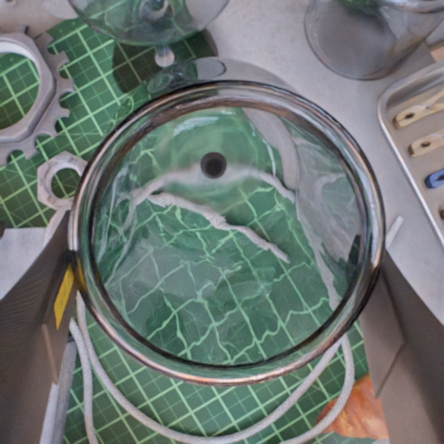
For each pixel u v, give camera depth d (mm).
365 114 477
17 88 459
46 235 401
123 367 437
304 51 481
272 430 437
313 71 479
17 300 115
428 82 473
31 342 108
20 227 445
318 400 442
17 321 110
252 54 478
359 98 479
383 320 132
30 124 435
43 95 436
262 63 477
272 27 482
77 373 434
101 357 437
